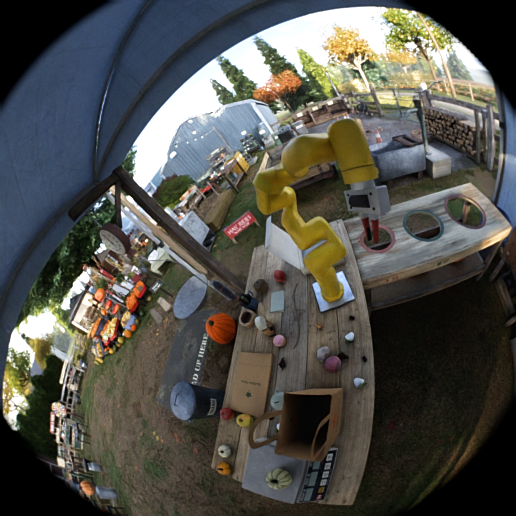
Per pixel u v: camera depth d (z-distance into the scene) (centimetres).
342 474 19.3
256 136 894.0
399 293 95.1
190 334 230.7
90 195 69.8
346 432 34.1
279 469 26.0
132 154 734.5
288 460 29.6
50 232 66.7
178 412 95.5
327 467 23.3
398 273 66.8
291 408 38.1
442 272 76.8
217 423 117.7
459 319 60.8
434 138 169.0
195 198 745.1
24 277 40.8
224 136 910.4
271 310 94.2
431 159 124.9
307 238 62.0
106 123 66.4
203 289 139.4
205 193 819.9
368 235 32.5
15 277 31.6
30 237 46.2
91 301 840.8
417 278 90.5
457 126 79.4
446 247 52.4
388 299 98.5
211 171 1080.2
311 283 91.3
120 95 52.0
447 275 72.5
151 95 57.9
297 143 29.3
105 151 80.9
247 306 97.4
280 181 53.4
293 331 79.0
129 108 58.7
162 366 216.1
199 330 226.0
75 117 38.4
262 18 21.6
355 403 41.3
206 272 308.8
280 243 95.0
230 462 40.1
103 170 99.4
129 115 64.2
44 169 38.0
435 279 79.1
